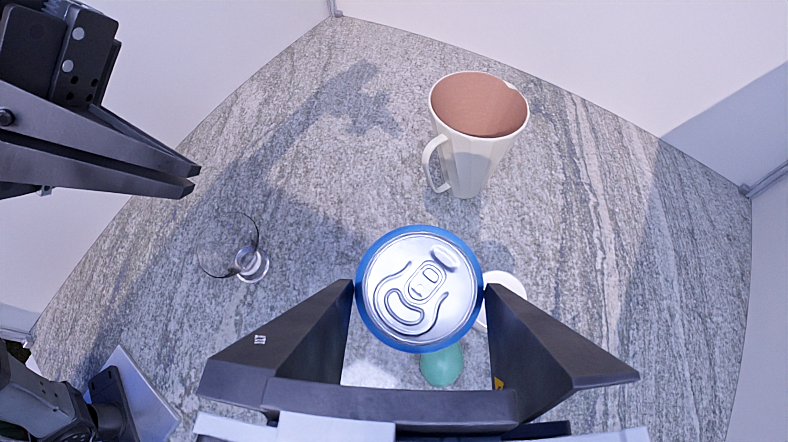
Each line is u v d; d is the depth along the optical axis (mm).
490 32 685
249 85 762
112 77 474
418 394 60
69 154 94
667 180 563
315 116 686
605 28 515
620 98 610
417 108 676
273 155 645
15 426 1080
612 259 500
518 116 433
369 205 577
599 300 471
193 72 627
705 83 457
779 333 339
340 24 861
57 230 495
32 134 80
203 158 661
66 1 86
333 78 742
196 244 565
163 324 497
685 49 440
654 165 582
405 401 59
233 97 746
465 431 61
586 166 588
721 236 497
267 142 663
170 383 450
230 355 72
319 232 560
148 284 533
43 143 88
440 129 413
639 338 436
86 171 98
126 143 104
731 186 546
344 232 557
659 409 381
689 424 362
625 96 599
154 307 512
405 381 444
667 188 555
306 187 603
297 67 776
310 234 559
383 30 829
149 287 530
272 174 623
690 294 455
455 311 147
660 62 491
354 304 501
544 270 503
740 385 367
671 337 428
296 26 810
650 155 594
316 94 720
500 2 607
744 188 523
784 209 420
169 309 510
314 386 61
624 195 554
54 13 85
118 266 554
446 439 67
